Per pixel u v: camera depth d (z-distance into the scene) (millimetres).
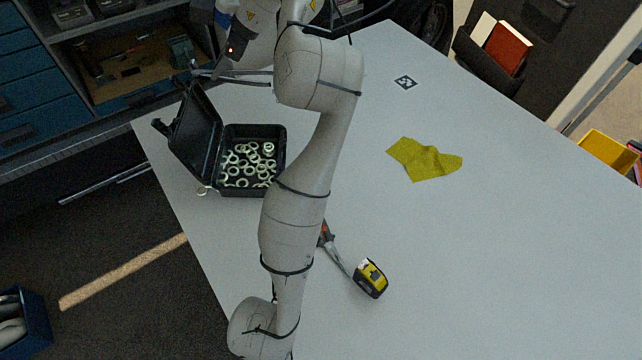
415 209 1019
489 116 1259
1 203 1458
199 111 1031
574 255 934
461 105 1293
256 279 889
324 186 442
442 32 2563
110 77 1603
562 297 866
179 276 1750
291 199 438
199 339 1573
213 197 1039
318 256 928
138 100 1554
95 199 2024
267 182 1063
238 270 903
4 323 1368
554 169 1113
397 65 1439
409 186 1069
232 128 1137
